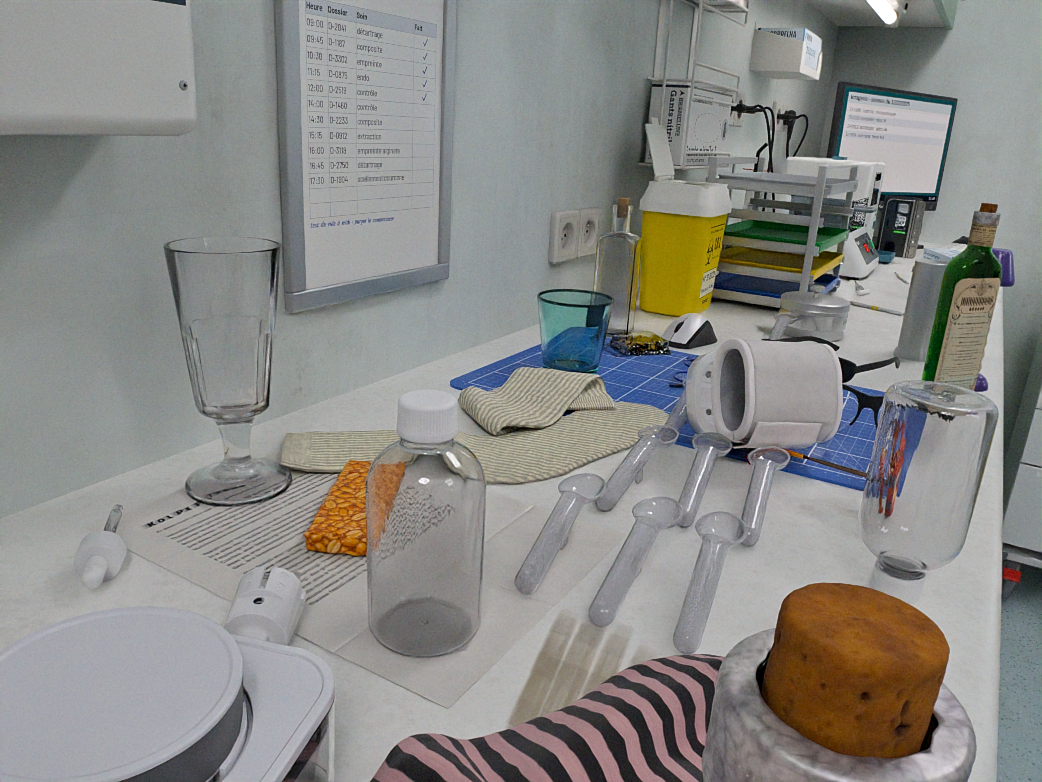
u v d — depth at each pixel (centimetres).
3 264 48.7
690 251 116.4
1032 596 213.8
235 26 59.5
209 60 58.2
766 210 169.2
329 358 76.6
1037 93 219.3
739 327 116.9
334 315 75.9
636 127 126.7
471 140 89.0
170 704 25.3
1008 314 237.5
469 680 39.3
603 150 118.2
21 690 25.4
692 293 118.7
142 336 58.4
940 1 183.7
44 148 49.3
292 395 73.3
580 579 48.8
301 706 28.7
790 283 147.3
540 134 101.6
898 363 98.1
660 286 120.3
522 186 100.5
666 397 82.9
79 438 55.7
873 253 173.0
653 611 46.1
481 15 85.5
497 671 40.3
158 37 44.6
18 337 50.5
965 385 87.0
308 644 41.4
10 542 49.1
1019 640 193.8
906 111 216.0
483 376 86.4
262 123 63.7
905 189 226.2
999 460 72.3
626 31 116.4
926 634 7.7
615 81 116.8
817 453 70.1
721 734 8.1
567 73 104.2
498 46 89.5
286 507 55.7
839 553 53.7
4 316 49.4
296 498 57.1
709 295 125.8
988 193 232.1
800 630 7.6
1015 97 222.3
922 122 221.1
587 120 111.8
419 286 86.5
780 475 65.8
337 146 70.6
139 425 59.8
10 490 52.1
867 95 205.8
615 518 57.0
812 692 7.5
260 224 65.8
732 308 129.7
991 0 219.1
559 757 32.0
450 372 88.2
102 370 56.2
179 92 46.5
